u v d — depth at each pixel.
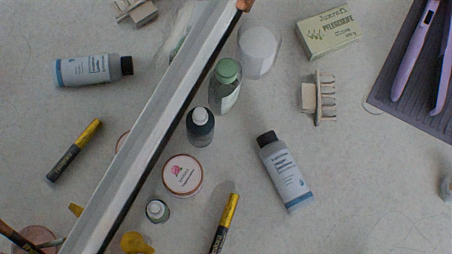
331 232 0.904
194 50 0.694
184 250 0.895
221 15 0.706
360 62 0.974
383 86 0.960
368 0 1.002
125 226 0.903
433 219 0.911
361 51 0.979
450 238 0.904
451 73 0.969
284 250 0.897
